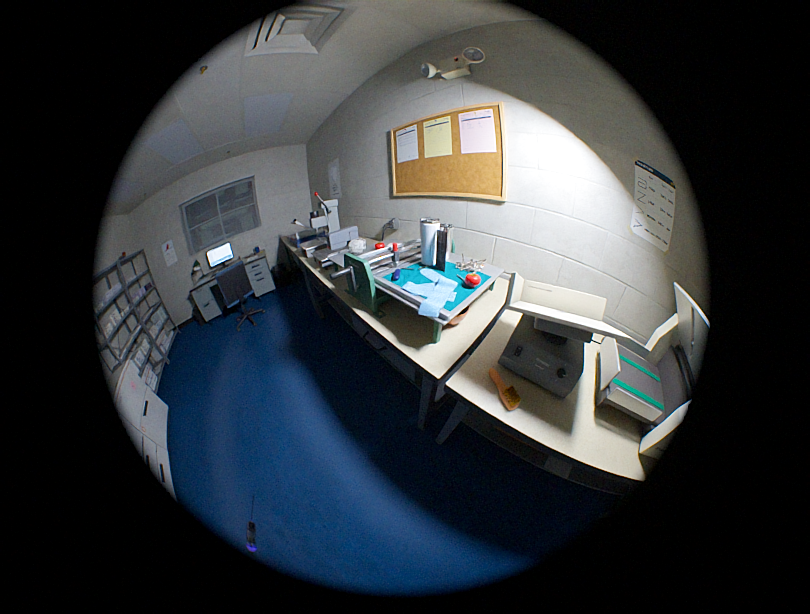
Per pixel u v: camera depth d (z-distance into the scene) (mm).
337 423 966
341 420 990
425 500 495
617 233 345
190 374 926
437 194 1028
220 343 1493
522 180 630
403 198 1280
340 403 1113
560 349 336
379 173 1347
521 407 317
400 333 600
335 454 757
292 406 1030
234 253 2262
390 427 961
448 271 737
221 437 556
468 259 863
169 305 1309
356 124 1249
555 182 507
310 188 2788
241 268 1563
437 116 733
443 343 549
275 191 2406
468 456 724
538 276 768
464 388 400
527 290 503
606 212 360
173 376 750
